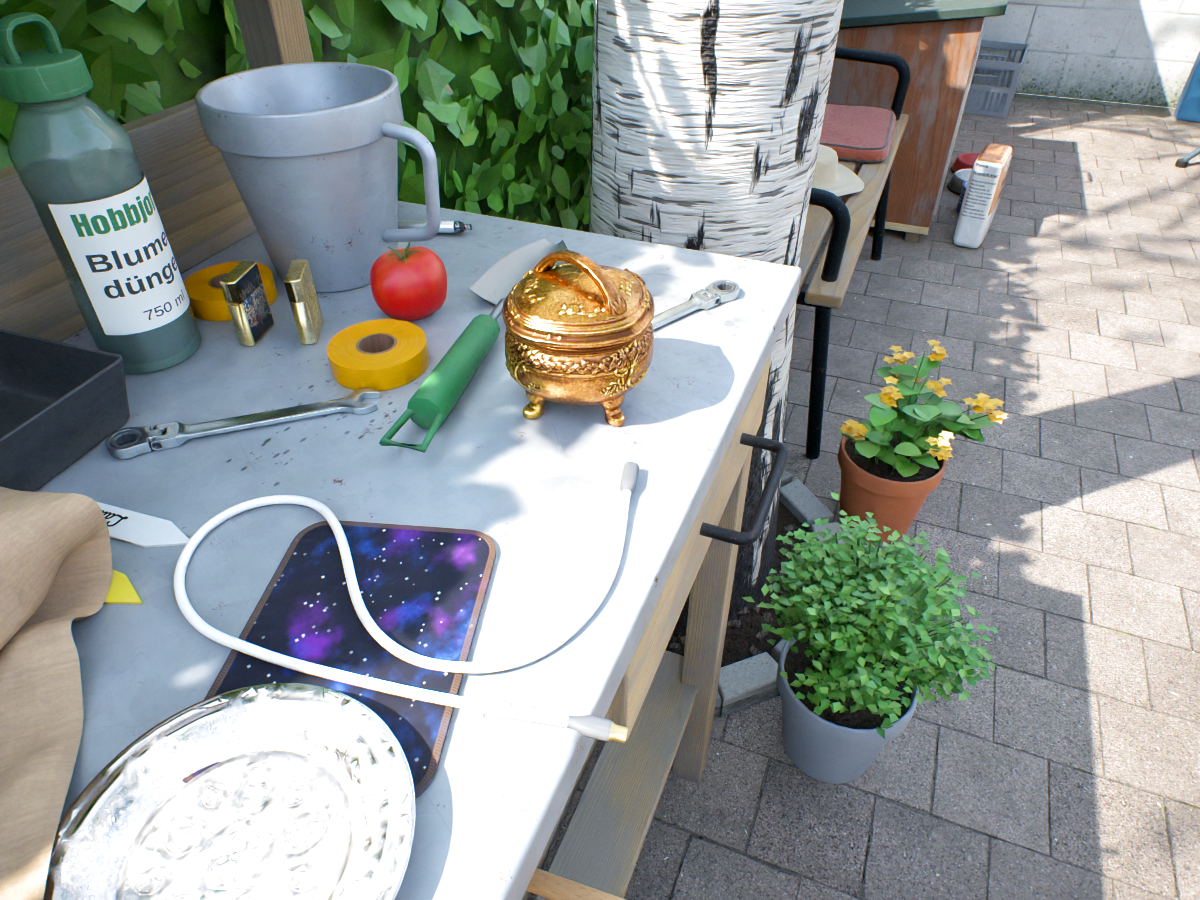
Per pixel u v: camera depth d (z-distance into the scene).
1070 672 1.415
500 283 0.721
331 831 0.340
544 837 0.359
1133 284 2.536
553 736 0.379
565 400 0.541
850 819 1.213
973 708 1.360
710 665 1.072
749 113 0.883
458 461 0.537
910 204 2.696
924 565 1.081
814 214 1.868
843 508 1.673
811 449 1.856
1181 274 2.587
